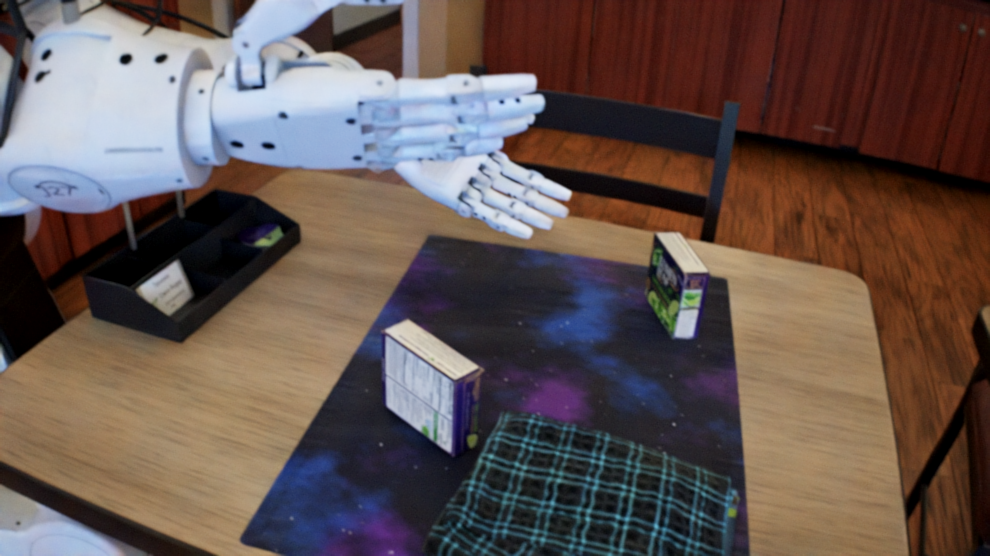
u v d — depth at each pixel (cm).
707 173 310.5
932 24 282.8
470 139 44.6
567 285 80.3
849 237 265.4
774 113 325.9
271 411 61.5
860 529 51.9
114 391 62.4
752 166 320.7
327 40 425.8
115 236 235.7
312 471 55.8
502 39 354.1
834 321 76.3
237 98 39.7
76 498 51.9
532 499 51.0
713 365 69.0
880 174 323.9
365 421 60.8
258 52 38.1
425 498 54.0
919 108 301.3
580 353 69.9
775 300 79.5
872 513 53.2
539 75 354.8
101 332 69.7
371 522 51.8
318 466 56.2
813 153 340.9
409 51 320.1
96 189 40.8
